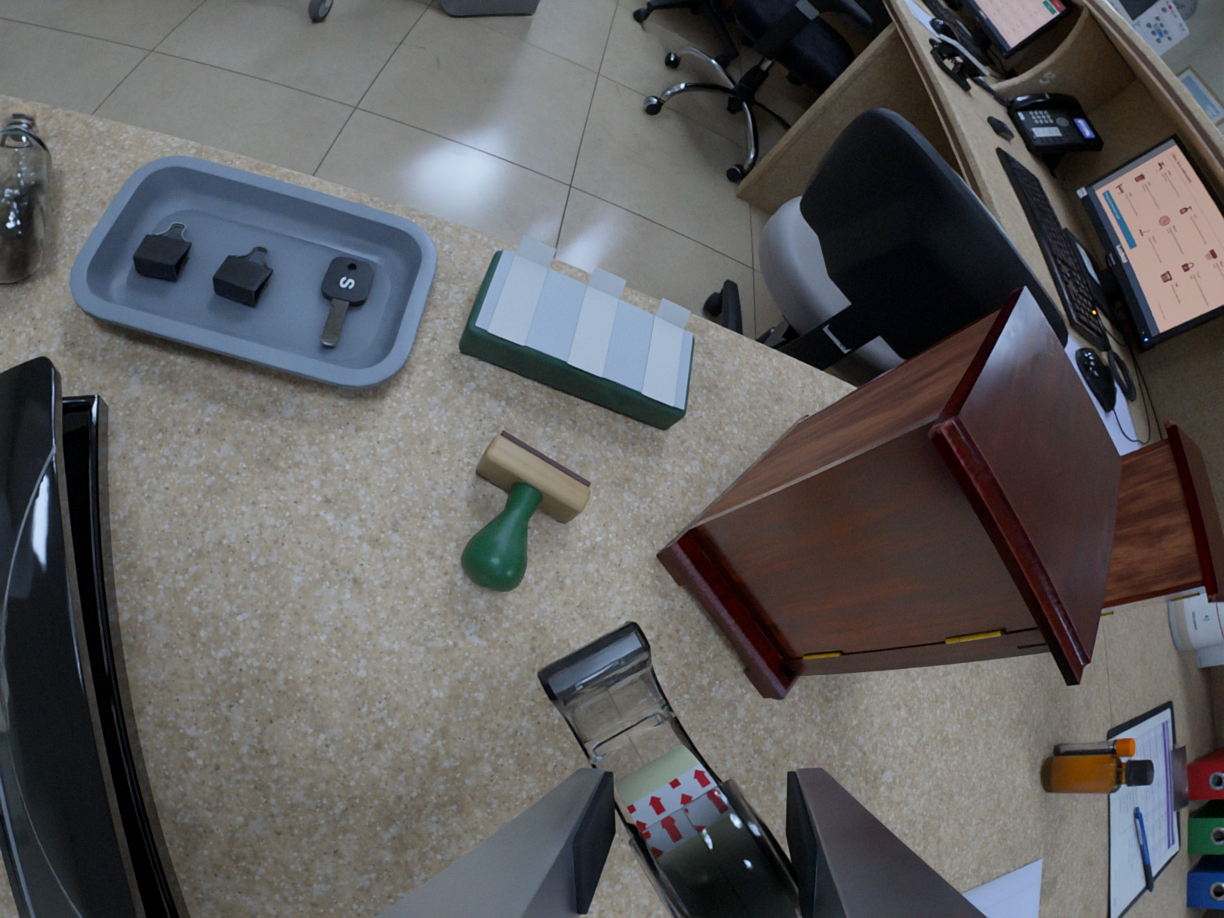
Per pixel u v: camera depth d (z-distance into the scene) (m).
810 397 0.397
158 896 0.137
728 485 0.335
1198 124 0.699
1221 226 0.755
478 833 0.211
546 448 0.289
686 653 0.286
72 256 0.198
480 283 0.303
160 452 0.200
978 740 0.370
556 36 1.676
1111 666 0.523
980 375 0.169
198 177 0.227
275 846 0.172
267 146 1.071
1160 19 0.921
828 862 0.074
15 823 0.104
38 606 0.125
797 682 0.311
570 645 0.260
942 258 0.609
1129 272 0.927
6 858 0.100
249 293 0.227
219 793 0.170
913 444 0.176
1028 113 1.201
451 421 0.270
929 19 1.275
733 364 0.371
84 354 0.192
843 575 0.228
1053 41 1.363
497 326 0.269
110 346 0.199
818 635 0.258
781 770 0.287
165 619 0.182
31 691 0.117
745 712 0.289
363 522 0.235
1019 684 0.417
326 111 1.172
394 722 0.213
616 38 1.831
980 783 0.358
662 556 0.292
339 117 1.184
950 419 0.154
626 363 0.298
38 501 0.133
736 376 0.368
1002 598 0.177
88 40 0.902
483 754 0.224
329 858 0.180
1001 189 0.878
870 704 0.331
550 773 0.234
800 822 0.092
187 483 0.202
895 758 0.327
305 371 0.224
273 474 0.222
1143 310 0.890
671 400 0.303
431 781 0.211
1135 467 0.370
